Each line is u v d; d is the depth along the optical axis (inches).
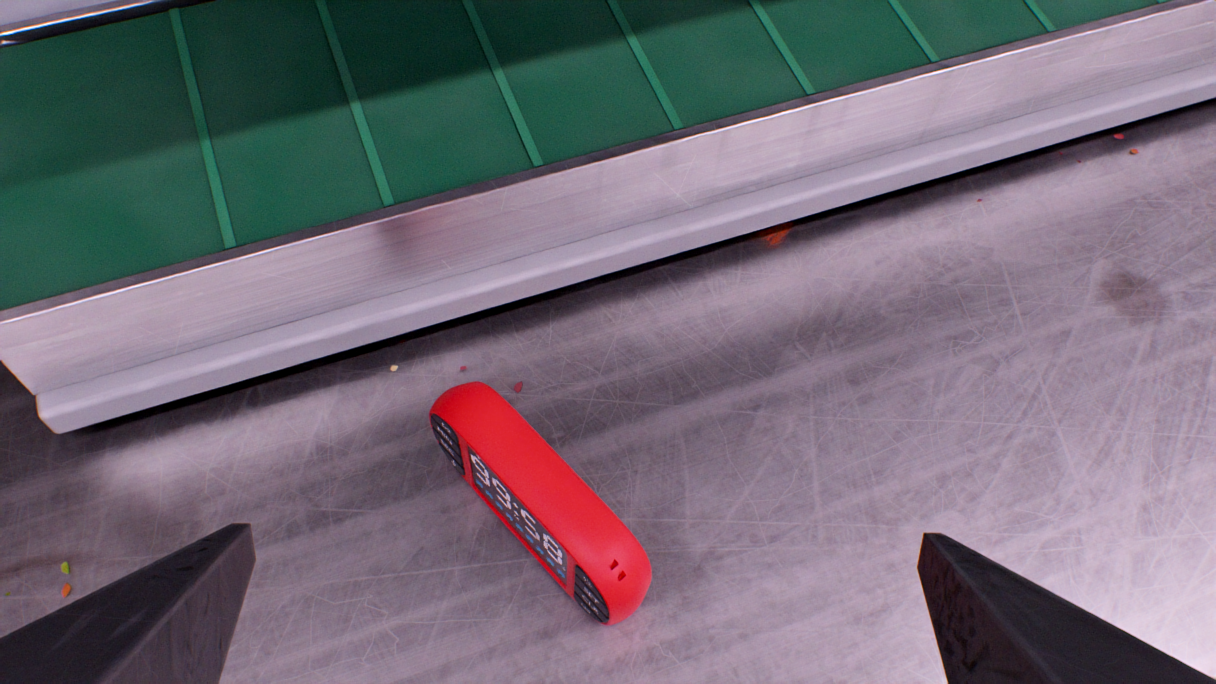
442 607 15.65
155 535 16.00
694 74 17.25
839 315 18.53
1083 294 18.98
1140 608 16.09
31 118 16.20
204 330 15.96
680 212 18.04
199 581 4.74
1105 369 18.21
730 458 17.06
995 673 4.50
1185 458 17.41
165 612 4.38
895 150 18.88
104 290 14.52
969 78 17.78
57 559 15.75
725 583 16.02
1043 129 19.43
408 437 17.00
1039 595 4.72
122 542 15.93
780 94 17.11
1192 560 16.52
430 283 17.10
